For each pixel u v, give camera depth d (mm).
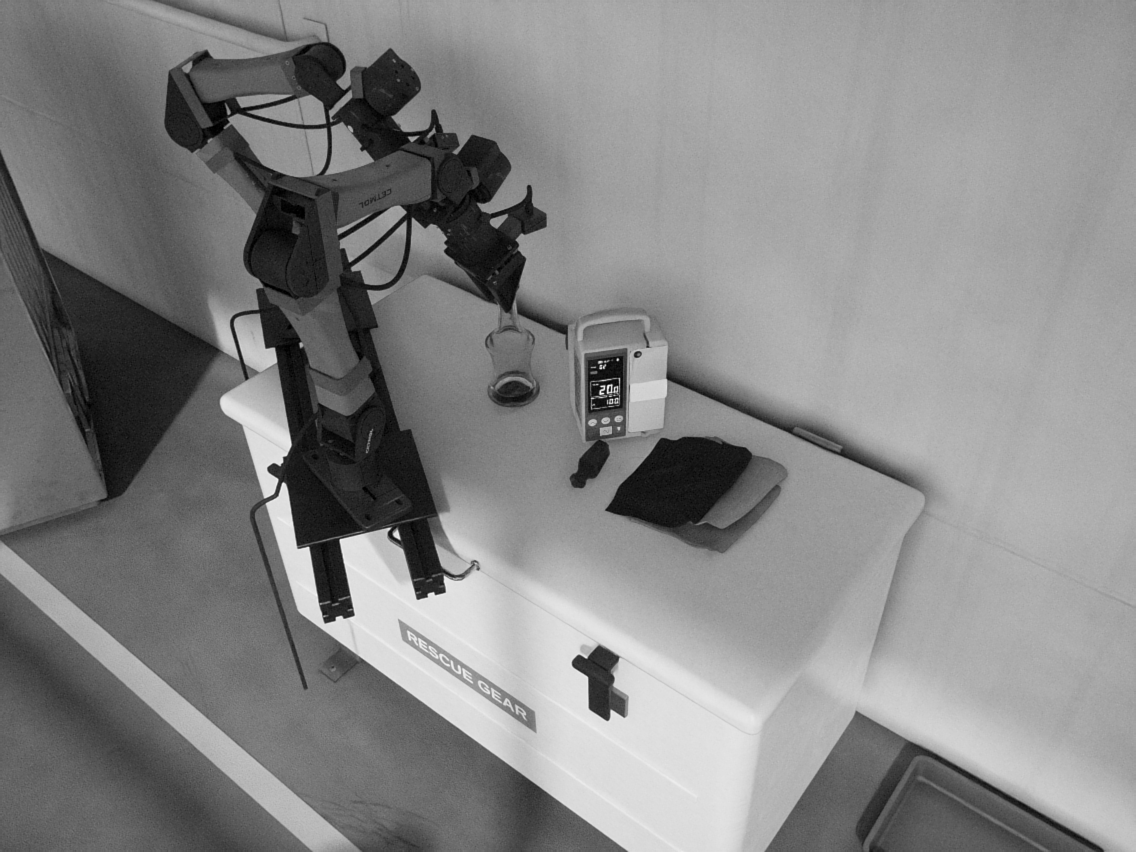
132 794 1778
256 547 2226
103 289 3054
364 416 1323
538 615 1384
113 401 2634
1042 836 1659
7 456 2131
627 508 1437
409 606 1630
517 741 1641
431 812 1741
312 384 1679
